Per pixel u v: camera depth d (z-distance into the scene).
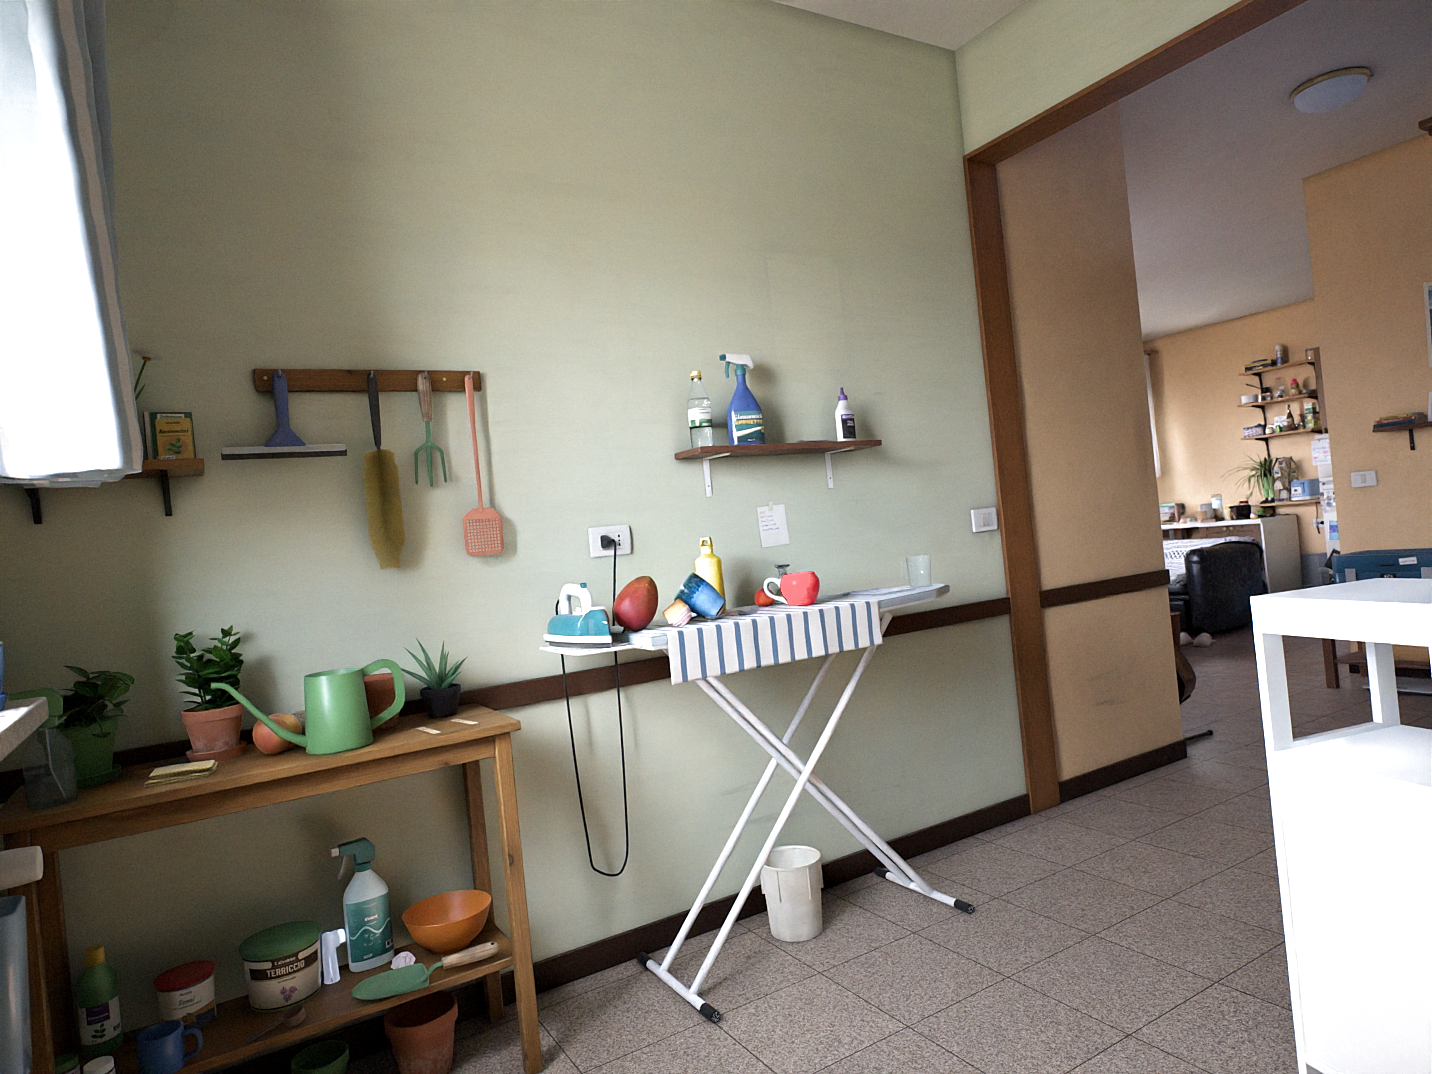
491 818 2.178
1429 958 1.303
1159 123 3.961
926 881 2.650
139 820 1.541
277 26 2.029
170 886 1.834
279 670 1.959
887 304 2.934
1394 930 1.348
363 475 2.070
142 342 1.862
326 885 1.983
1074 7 2.747
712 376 2.573
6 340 1.251
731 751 2.536
